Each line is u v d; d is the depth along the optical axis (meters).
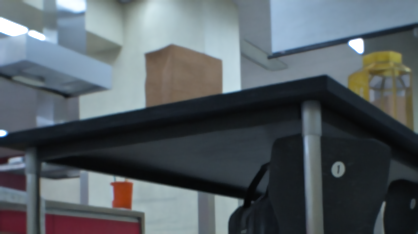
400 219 2.660
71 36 4.327
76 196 11.115
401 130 2.086
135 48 5.514
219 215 5.232
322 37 4.268
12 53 4.038
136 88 5.489
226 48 5.477
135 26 5.525
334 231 1.844
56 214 3.887
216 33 5.352
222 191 3.090
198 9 5.229
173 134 1.848
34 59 4.040
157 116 1.799
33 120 9.436
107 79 4.612
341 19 4.211
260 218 1.961
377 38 4.513
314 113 1.641
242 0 5.598
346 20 4.195
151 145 2.144
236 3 5.655
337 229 1.848
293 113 1.674
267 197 1.995
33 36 4.044
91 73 4.474
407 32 4.415
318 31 4.284
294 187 1.778
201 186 2.937
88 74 4.448
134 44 5.521
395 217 2.631
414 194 2.708
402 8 4.024
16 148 2.133
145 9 5.483
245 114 1.740
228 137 2.057
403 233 2.702
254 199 3.354
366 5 4.136
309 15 4.320
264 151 2.296
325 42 4.253
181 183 2.805
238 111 1.746
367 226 1.901
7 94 8.133
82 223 4.070
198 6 5.230
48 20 4.257
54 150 2.061
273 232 1.918
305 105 1.646
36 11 4.818
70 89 4.732
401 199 2.635
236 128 1.752
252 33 6.348
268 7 5.757
